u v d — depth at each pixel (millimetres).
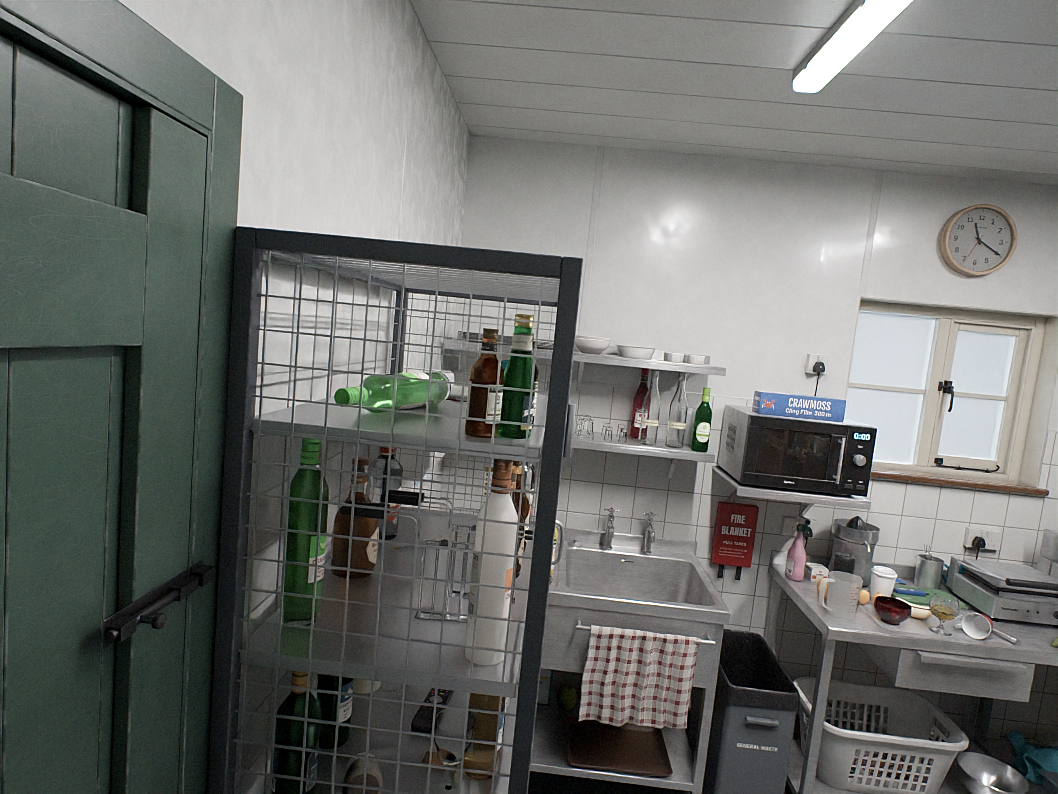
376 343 1580
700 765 2355
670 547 2877
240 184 933
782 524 2857
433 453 1956
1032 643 2263
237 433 918
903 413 2943
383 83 1535
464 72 2109
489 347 959
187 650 887
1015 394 2897
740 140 2510
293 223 1122
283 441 1174
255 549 1104
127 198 706
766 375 2818
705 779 2519
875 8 1388
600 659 2249
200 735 945
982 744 2808
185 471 836
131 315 701
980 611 2524
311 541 1054
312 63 1132
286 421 939
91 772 745
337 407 1133
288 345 1153
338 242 884
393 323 1721
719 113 2249
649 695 2256
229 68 874
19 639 620
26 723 640
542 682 2760
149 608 767
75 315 621
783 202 2745
